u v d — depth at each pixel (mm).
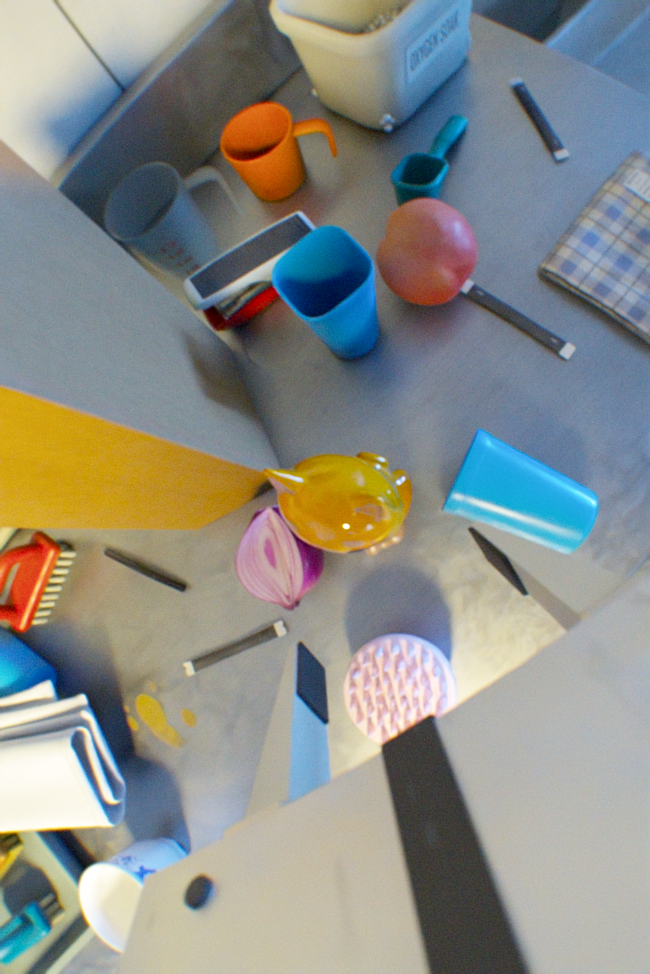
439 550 362
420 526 367
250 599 398
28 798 366
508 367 359
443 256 313
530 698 68
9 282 176
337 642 376
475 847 53
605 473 335
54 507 247
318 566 341
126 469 259
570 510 292
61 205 220
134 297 278
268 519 352
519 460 299
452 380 369
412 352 379
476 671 348
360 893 57
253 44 380
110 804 382
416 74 351
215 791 393
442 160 353
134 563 422
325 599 382
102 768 381
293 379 404
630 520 328
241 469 330
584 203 352
